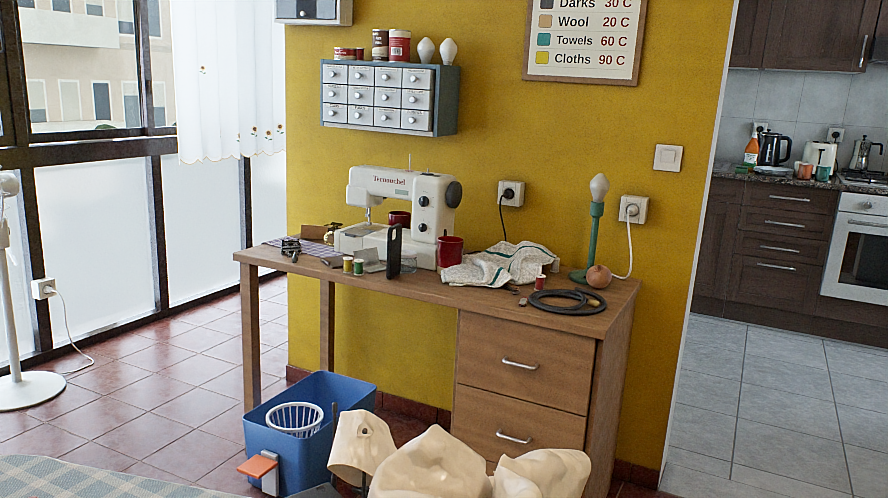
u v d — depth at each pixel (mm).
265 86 3867
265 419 2261
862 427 2821
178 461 2317
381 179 2158
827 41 3671
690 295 2225
